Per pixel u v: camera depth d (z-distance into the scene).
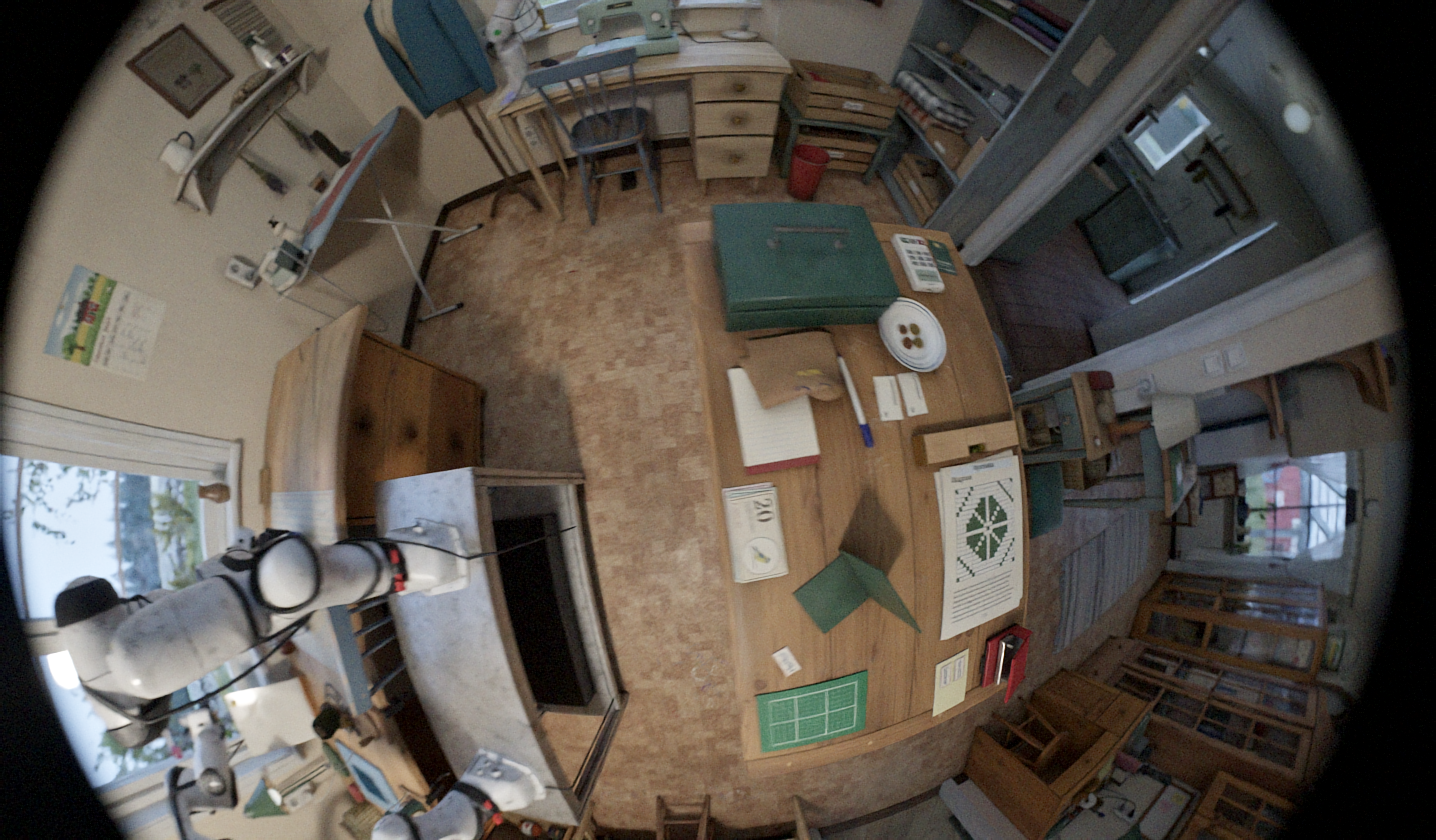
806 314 0.408
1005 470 0.401
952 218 1.119
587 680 0.881
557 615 0.869
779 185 1.432
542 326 1.305
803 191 1.336
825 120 1.051
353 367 0.512
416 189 1.156
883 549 0.394
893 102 0.875
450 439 0.980
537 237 1.402
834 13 0.628
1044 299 1.326
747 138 1.041
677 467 1.193
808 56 0.900
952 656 0.355
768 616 0.383
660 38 0.655
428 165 1.099
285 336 0.550
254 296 0.369
